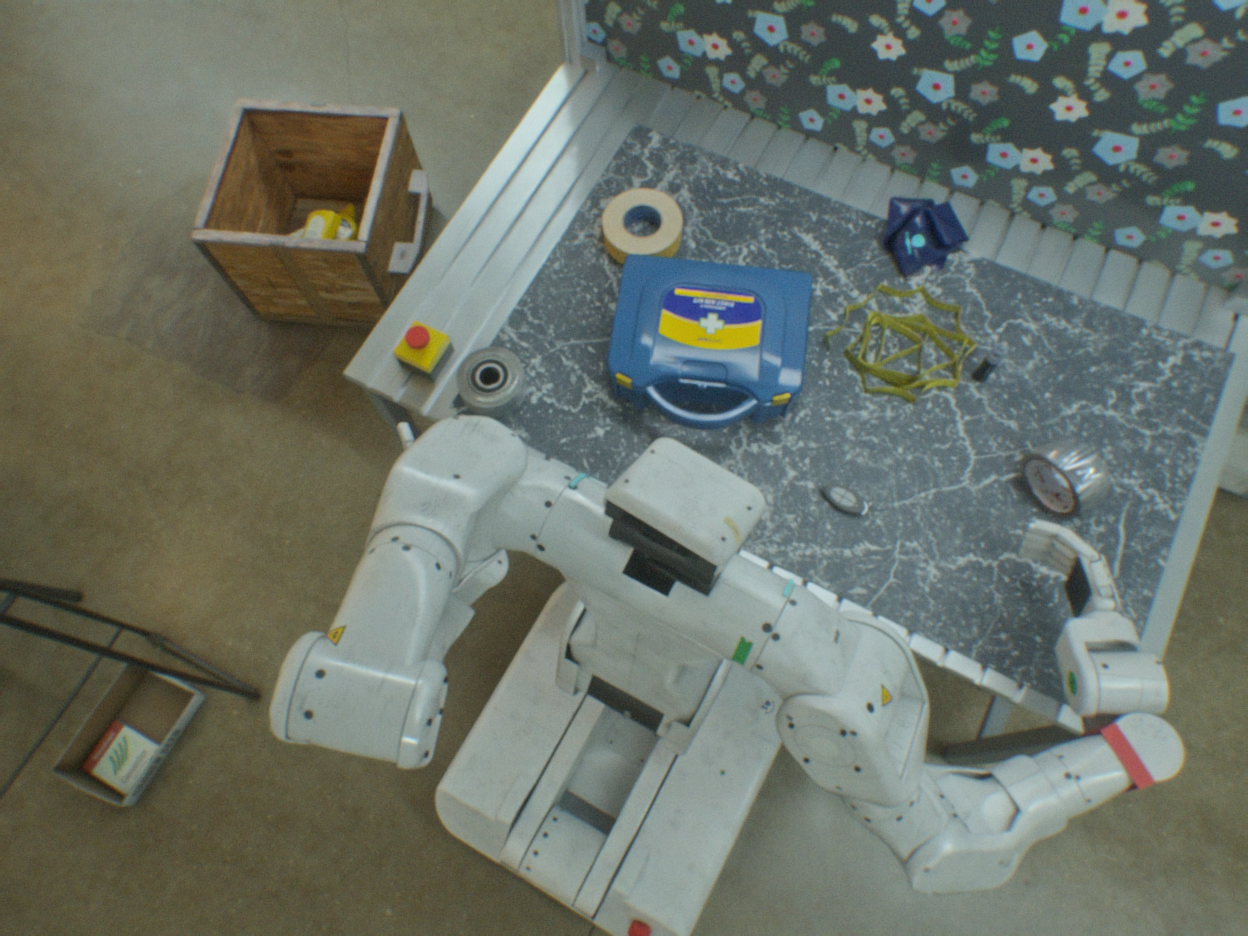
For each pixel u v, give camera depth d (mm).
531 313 1539
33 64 2817
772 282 1427
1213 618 2044
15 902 1927
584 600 979
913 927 1838
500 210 1624
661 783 1757
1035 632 1306
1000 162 1497
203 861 1940
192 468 2285
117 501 2260
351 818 1960
